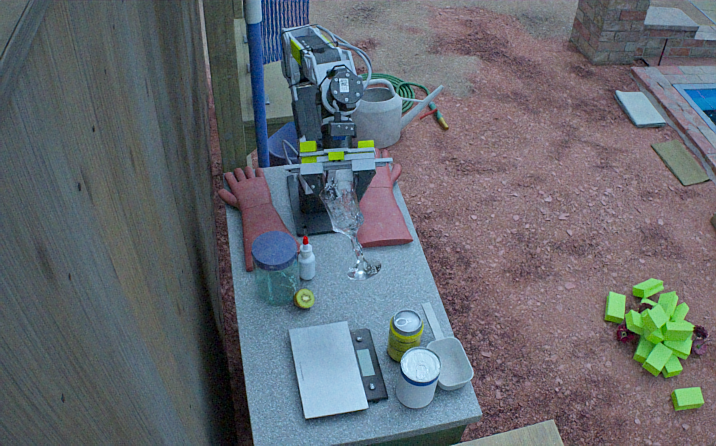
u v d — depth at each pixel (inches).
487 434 80.46
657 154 125.71
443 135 126.52
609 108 137.31
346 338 49.72
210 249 87.49
